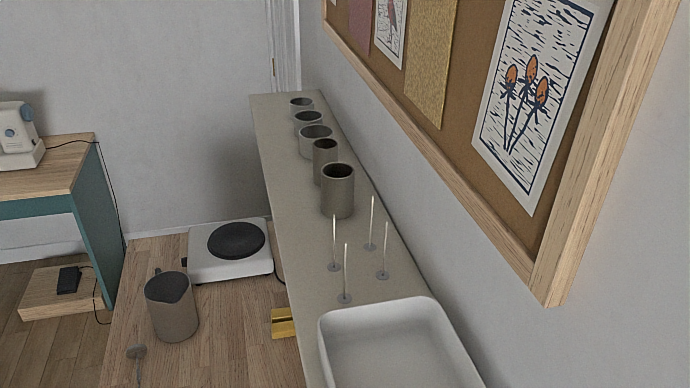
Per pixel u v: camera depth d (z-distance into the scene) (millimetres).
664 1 234
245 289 1283
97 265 2235
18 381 2060
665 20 240
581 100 297
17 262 2695
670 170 255
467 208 453
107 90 2318
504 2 364
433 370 512
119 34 2196
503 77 375
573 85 300
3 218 2517
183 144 2560
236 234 1364
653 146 264
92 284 2436
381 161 769
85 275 2490
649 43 246
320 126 928
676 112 247
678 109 246
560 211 320
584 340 339
